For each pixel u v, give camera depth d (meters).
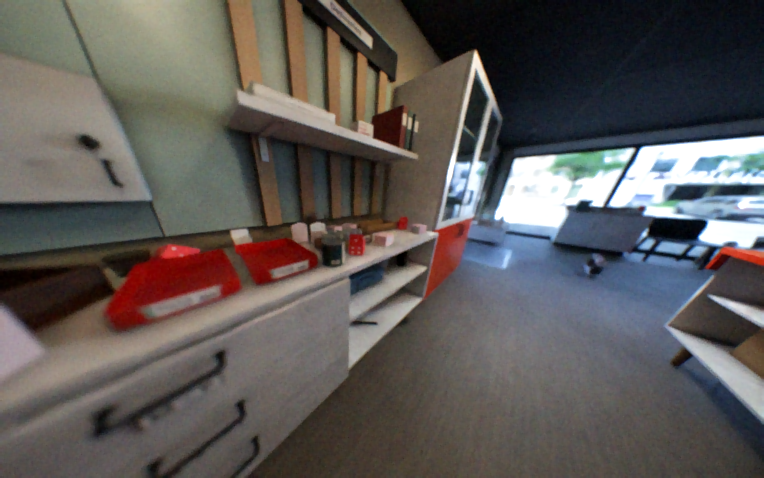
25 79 0.282
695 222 2.304
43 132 0.304
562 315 1.265
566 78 1.392
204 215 0.548
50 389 0.182
